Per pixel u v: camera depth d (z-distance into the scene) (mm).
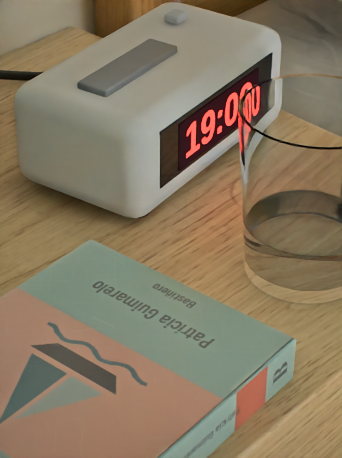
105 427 460
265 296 572
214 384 482
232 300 569
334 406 533
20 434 456
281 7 896
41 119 615
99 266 552
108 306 526
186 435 457
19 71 761
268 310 563
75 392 477
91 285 539
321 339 545
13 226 623
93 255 560
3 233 617
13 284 579
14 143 698
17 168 674
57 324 515
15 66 787
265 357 497
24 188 655
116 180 605
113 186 608
